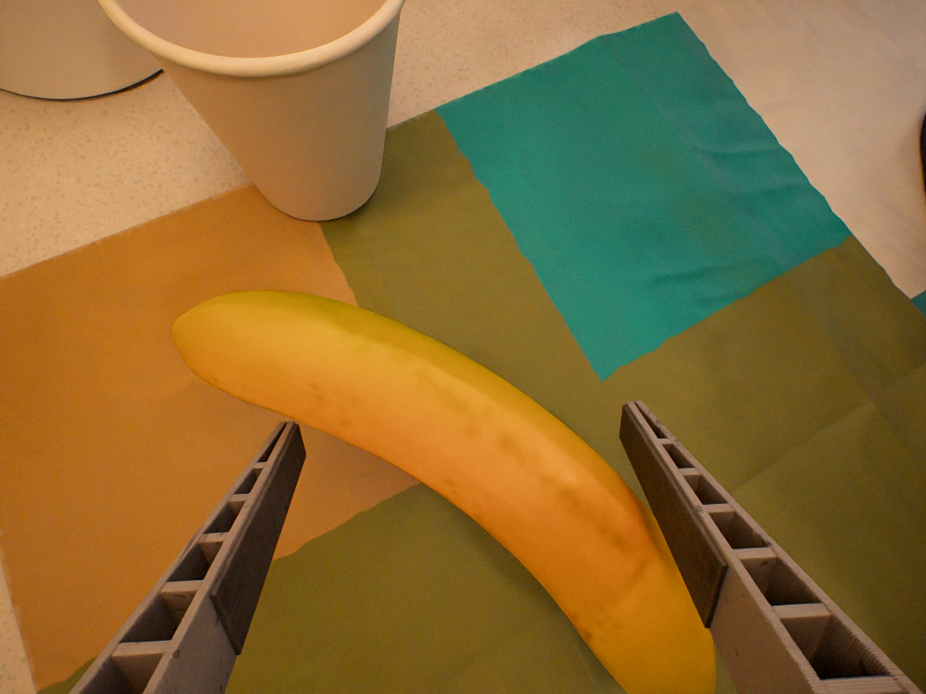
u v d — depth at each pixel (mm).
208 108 134
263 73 113
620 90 233
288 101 127
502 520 109
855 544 179
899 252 221
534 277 202
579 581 108
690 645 110
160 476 167
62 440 168
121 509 163
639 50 246
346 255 198
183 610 83
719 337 201
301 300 113
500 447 105
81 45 190
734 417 190
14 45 183
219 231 197
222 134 148
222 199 202
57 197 197
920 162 238
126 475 166
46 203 196
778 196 225
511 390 115
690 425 188
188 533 162
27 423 169
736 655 79
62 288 185
